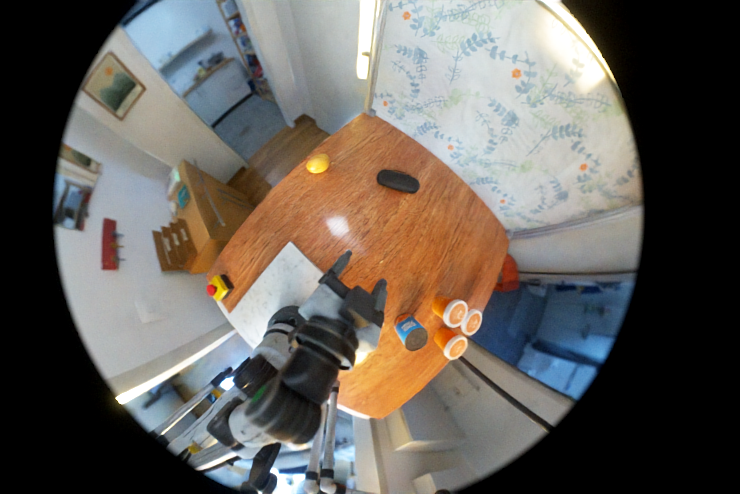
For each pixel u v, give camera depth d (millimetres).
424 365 292
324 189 454
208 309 348
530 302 956
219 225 541
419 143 515
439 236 416
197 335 222
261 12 339
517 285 573
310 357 77
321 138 1583
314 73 879
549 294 836
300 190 452
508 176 296
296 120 1596
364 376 289
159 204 392
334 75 803
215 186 786
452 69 212
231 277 369
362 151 496
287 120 1543
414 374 283
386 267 392
